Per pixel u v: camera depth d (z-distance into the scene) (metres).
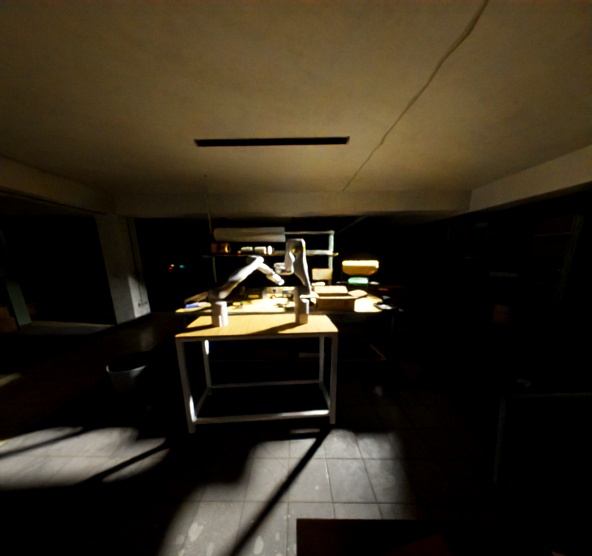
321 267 9.613
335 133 1.488
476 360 1.910
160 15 0.756
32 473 1.034
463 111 1.271
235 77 1.019
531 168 2.091
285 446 1.171
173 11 0.744
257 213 2.970
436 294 3.505
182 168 2.051
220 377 1.850
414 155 1.821
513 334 2.632
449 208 2.844
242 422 1.343
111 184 2.481
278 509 0.879
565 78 1.039
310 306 1.810
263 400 1.548
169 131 1.450
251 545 0.769
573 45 0.875
